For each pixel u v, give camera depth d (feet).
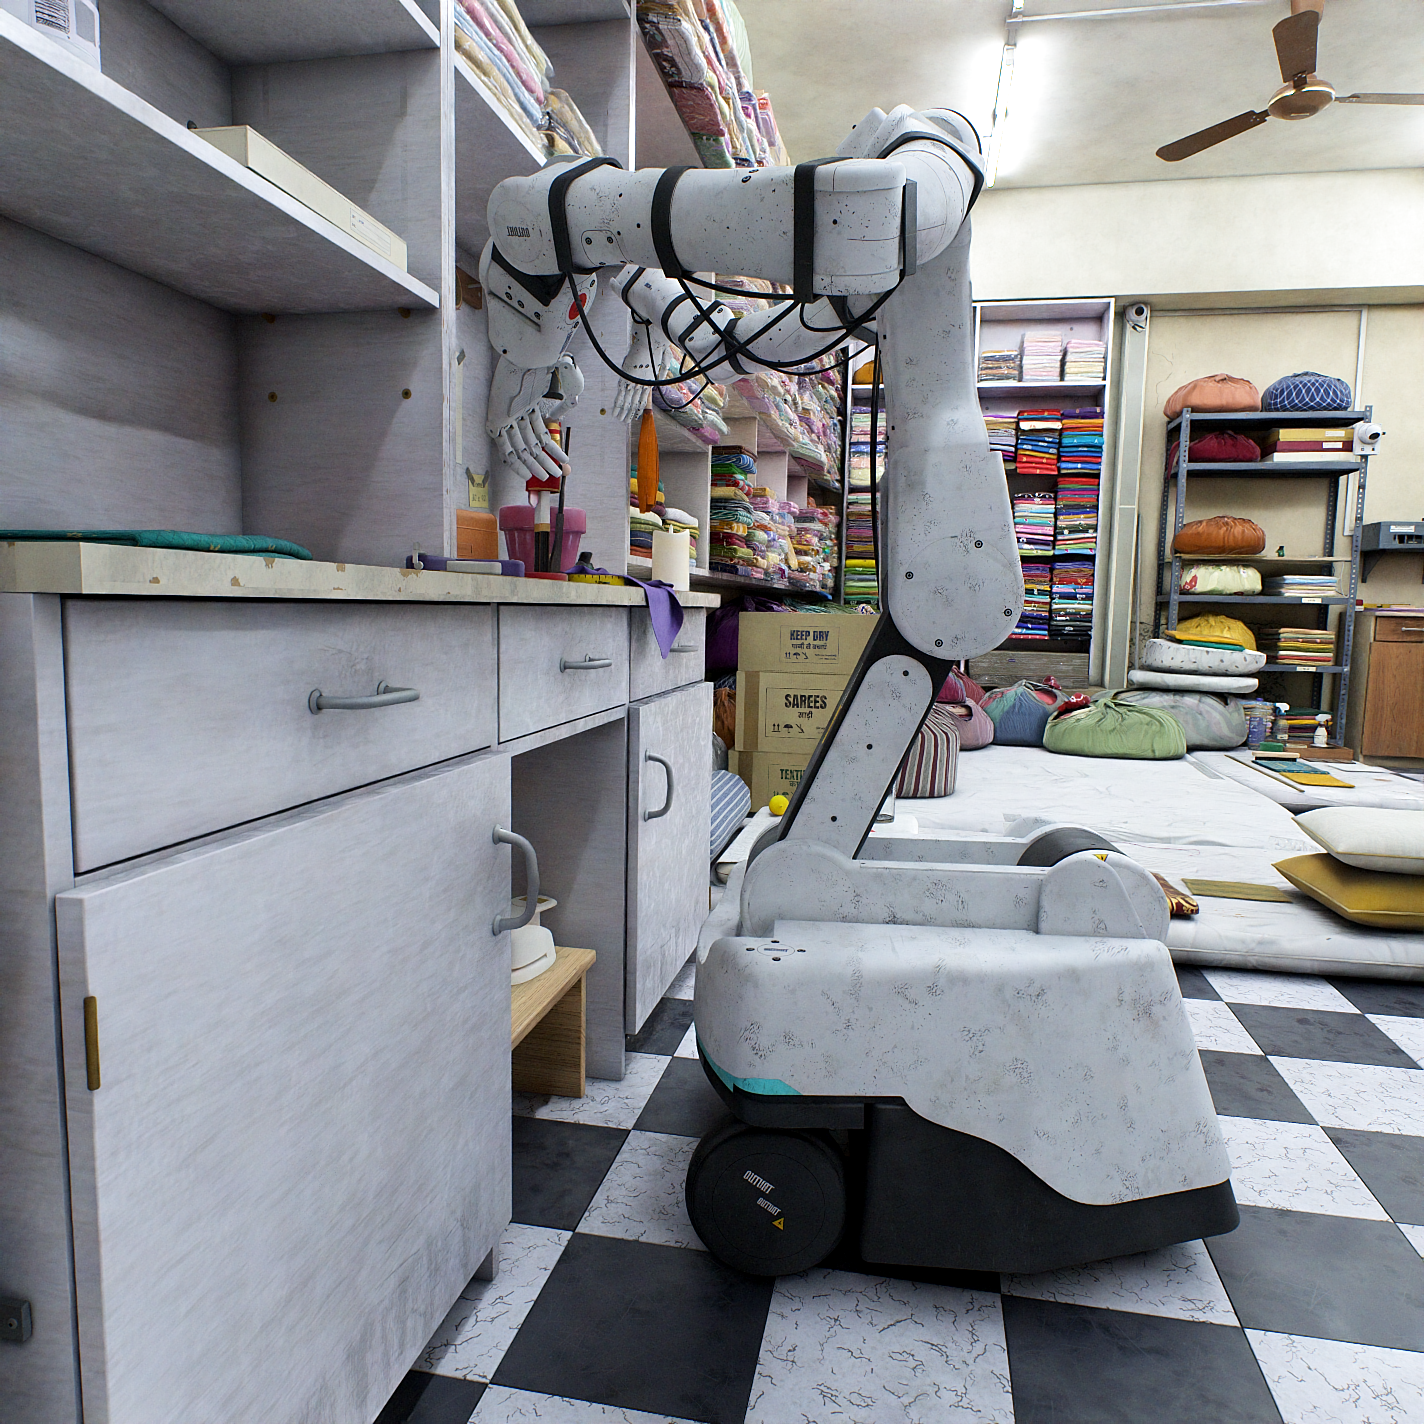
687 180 2.784
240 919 2.139
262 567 2.111
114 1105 1.816
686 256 2.855
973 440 3.859
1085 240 17.662
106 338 3.713
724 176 2.736
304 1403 2.444
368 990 2.661
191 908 1.991
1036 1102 3.589
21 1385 1.856
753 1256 3.728
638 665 5.303
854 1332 3.514
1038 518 18.245
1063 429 18.002
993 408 19.241
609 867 5.230
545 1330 3.492
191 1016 2.004
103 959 1.778
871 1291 3.729
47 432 3.481
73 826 1.788
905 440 3.903
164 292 3.984
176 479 4.092
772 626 10.724
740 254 2.759
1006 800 11.994
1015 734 16.694
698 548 9.554
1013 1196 3.564
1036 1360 3.398
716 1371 3.321
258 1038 2.215
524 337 3.370
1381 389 17.957
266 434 4.433
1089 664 18.430
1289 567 18.538
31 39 2.275
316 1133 2.450
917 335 3.951
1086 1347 3.463
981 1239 3.555
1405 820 7.420
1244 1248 4.023
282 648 2.339
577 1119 4.933
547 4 6.434
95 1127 1.776
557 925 5.319
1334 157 16.285
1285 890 8.240
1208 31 12.856
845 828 4.161
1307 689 18.684
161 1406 1.962
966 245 3.799
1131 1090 3.710
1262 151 16.139
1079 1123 3.631
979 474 3.867
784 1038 3.559
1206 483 18.668
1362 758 17.380
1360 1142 4.859
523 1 6.407
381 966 2.722
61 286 3.511
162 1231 1.947
